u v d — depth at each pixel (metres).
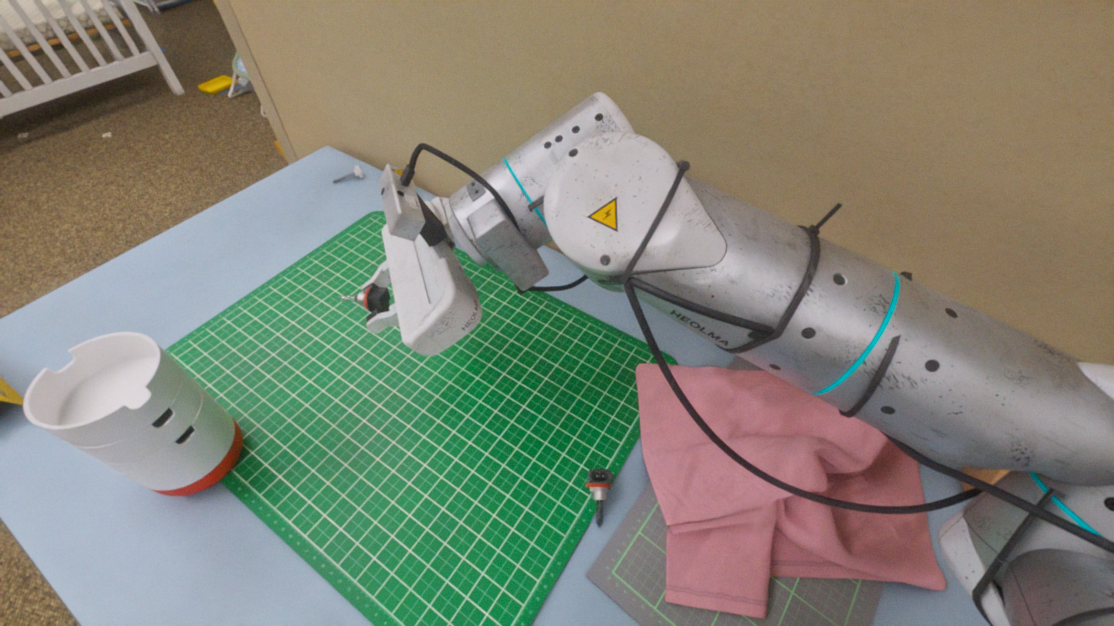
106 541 0.491
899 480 0.547
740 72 0.486
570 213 0.323
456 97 0.731
